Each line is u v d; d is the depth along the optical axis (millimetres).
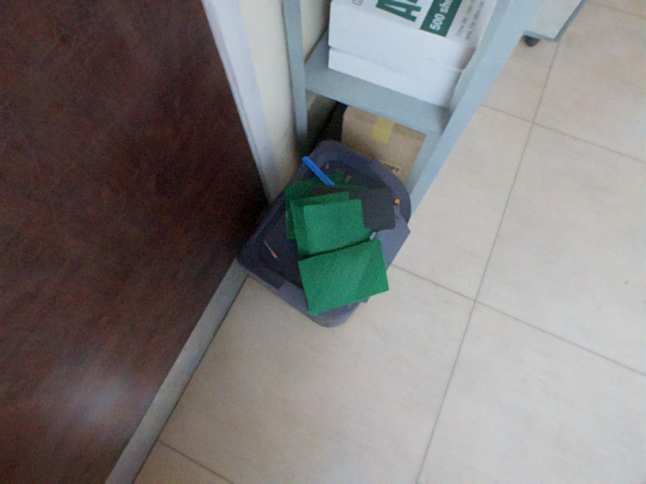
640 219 1216
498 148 1316
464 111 653
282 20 674
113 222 480
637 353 1066
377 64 740
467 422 1004
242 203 864
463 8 648
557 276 1149
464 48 624
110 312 556
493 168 1287
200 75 522
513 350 1071
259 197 954
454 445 985
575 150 1312
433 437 992
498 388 1034
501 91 1407
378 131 892
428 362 1060
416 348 1073
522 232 1201
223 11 490
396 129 876
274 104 795
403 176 1026
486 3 652
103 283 512
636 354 1066
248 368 1055
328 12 865
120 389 685
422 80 726
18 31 289
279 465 970
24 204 354
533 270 1156
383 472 963
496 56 536
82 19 332
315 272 660
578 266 1160
